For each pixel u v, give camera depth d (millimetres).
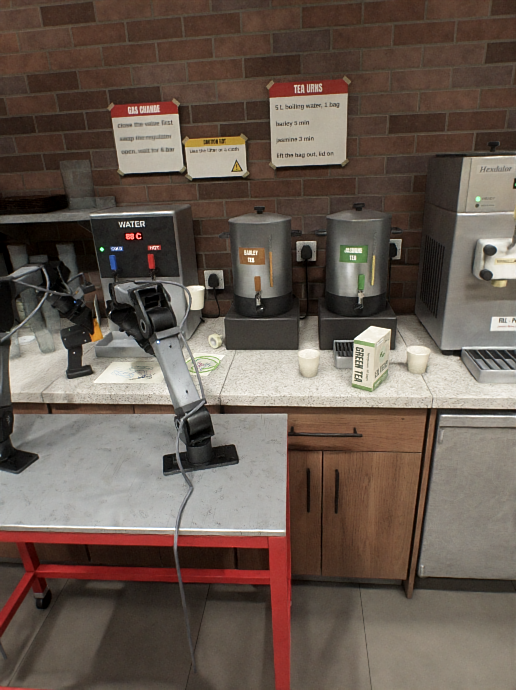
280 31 1636
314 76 1682
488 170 1312
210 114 1769
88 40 1707
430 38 1599
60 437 1258
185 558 1706
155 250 1677
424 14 1573
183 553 1697
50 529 946
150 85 1748
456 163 1364
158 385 1457
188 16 1645
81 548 1742
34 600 1733
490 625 1564
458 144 1724
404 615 1616
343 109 1695
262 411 1414
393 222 1862
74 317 1429
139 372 1554
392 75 1656
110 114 1804
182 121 1789
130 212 1638
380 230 1512
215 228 1944
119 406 1460
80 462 1147
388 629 1570
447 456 1410
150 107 1757
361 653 1497
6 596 1753
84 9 1667
